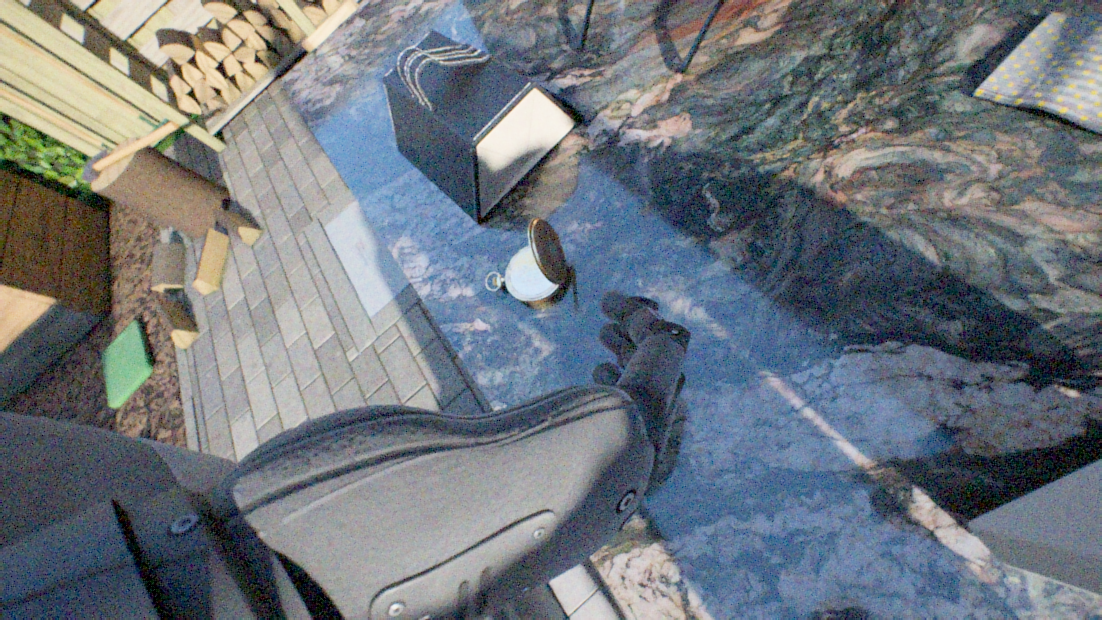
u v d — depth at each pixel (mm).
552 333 287
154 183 1738
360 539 64
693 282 264
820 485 202
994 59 248
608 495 97
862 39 285
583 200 320
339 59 560
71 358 2000
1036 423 183
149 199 1753
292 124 2075
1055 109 220
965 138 237
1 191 2011
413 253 367
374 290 1410
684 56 338
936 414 196
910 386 204
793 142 275
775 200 264
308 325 1464
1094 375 182
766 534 203
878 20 286
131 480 136
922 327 211
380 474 67
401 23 535
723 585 201
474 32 465
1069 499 143
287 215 1777
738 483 215
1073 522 130
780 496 206
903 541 184
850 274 232
